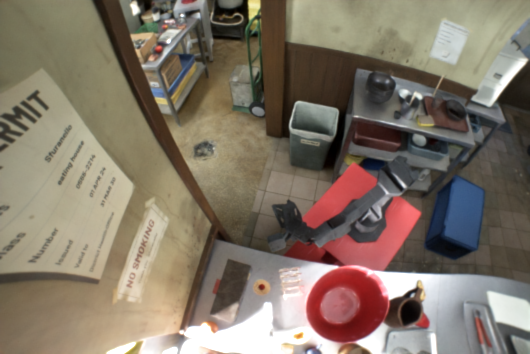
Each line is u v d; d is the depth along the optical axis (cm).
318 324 76.5
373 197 74.6
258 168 228.9
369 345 74.6
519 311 77.7
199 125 254.4
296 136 193.9
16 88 19.7
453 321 77.0
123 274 42.2
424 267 177.2
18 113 20.2
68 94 25.9
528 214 197.5
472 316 77.5
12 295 22.9
